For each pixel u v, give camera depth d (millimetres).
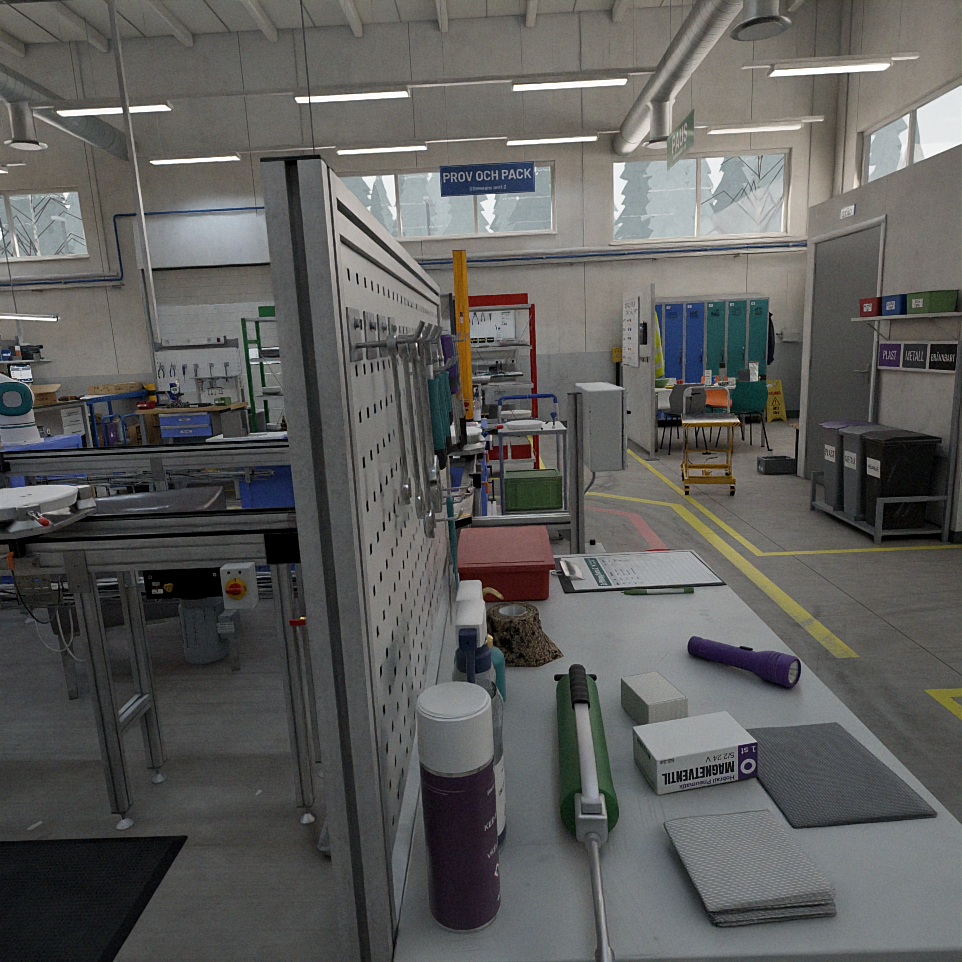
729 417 6060
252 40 9861
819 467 6180
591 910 623
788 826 716
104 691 2007
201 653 2010
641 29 9762
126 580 2176
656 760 765
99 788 2306
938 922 593
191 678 3061
